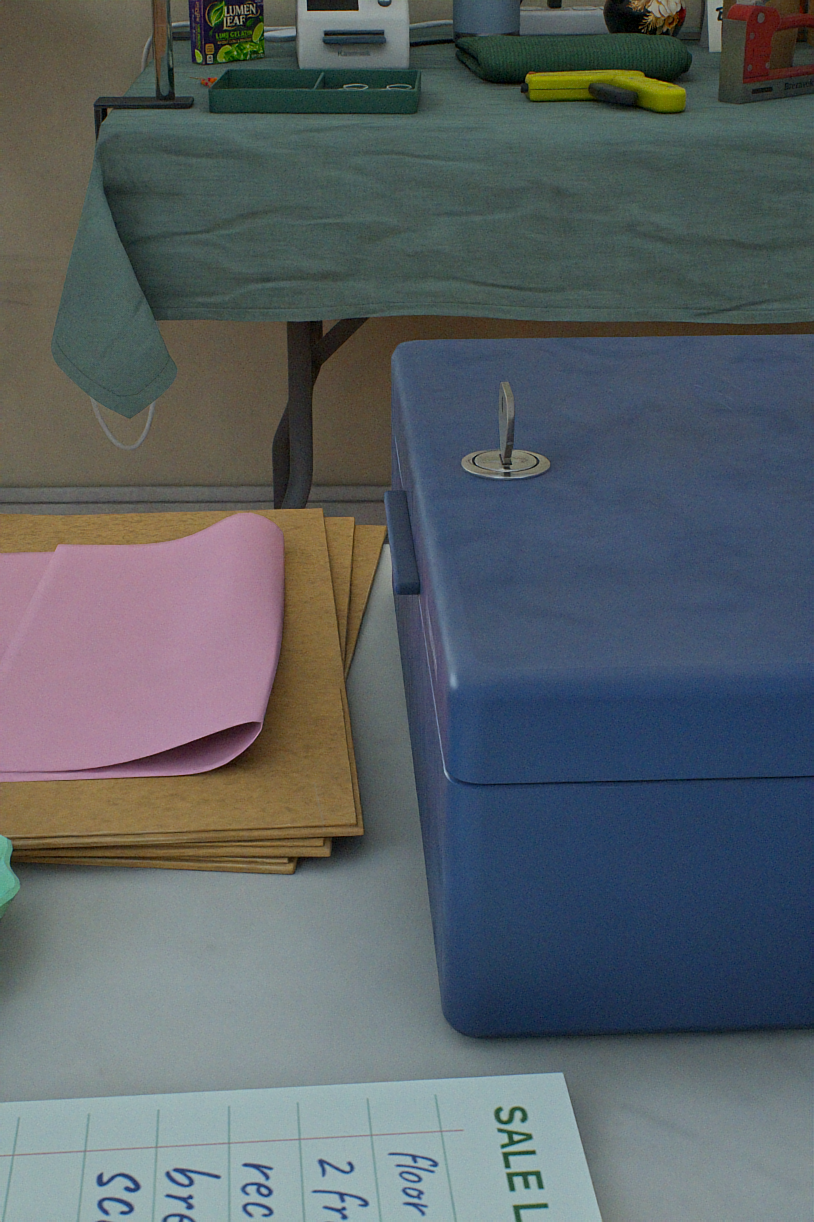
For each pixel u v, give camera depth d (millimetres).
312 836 557
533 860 455
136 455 2717
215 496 2731
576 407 628
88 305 1783
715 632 461
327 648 677
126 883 549
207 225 1803
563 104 1878
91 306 1783
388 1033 483
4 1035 483
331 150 1773
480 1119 441
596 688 439
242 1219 410
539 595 482
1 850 524
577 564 501
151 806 567
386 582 756
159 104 1851
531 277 1822
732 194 1794
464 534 522
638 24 2237
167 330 2646
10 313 2633
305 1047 478
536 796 448
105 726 614
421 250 1809
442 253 1810
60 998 497
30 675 653
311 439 2046
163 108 1857
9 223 2584
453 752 446
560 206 1794
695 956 468
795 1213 422
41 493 2726
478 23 2245
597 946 465
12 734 610
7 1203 415
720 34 2240
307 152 1773
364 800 594
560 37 2017
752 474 567
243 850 554
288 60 2178
